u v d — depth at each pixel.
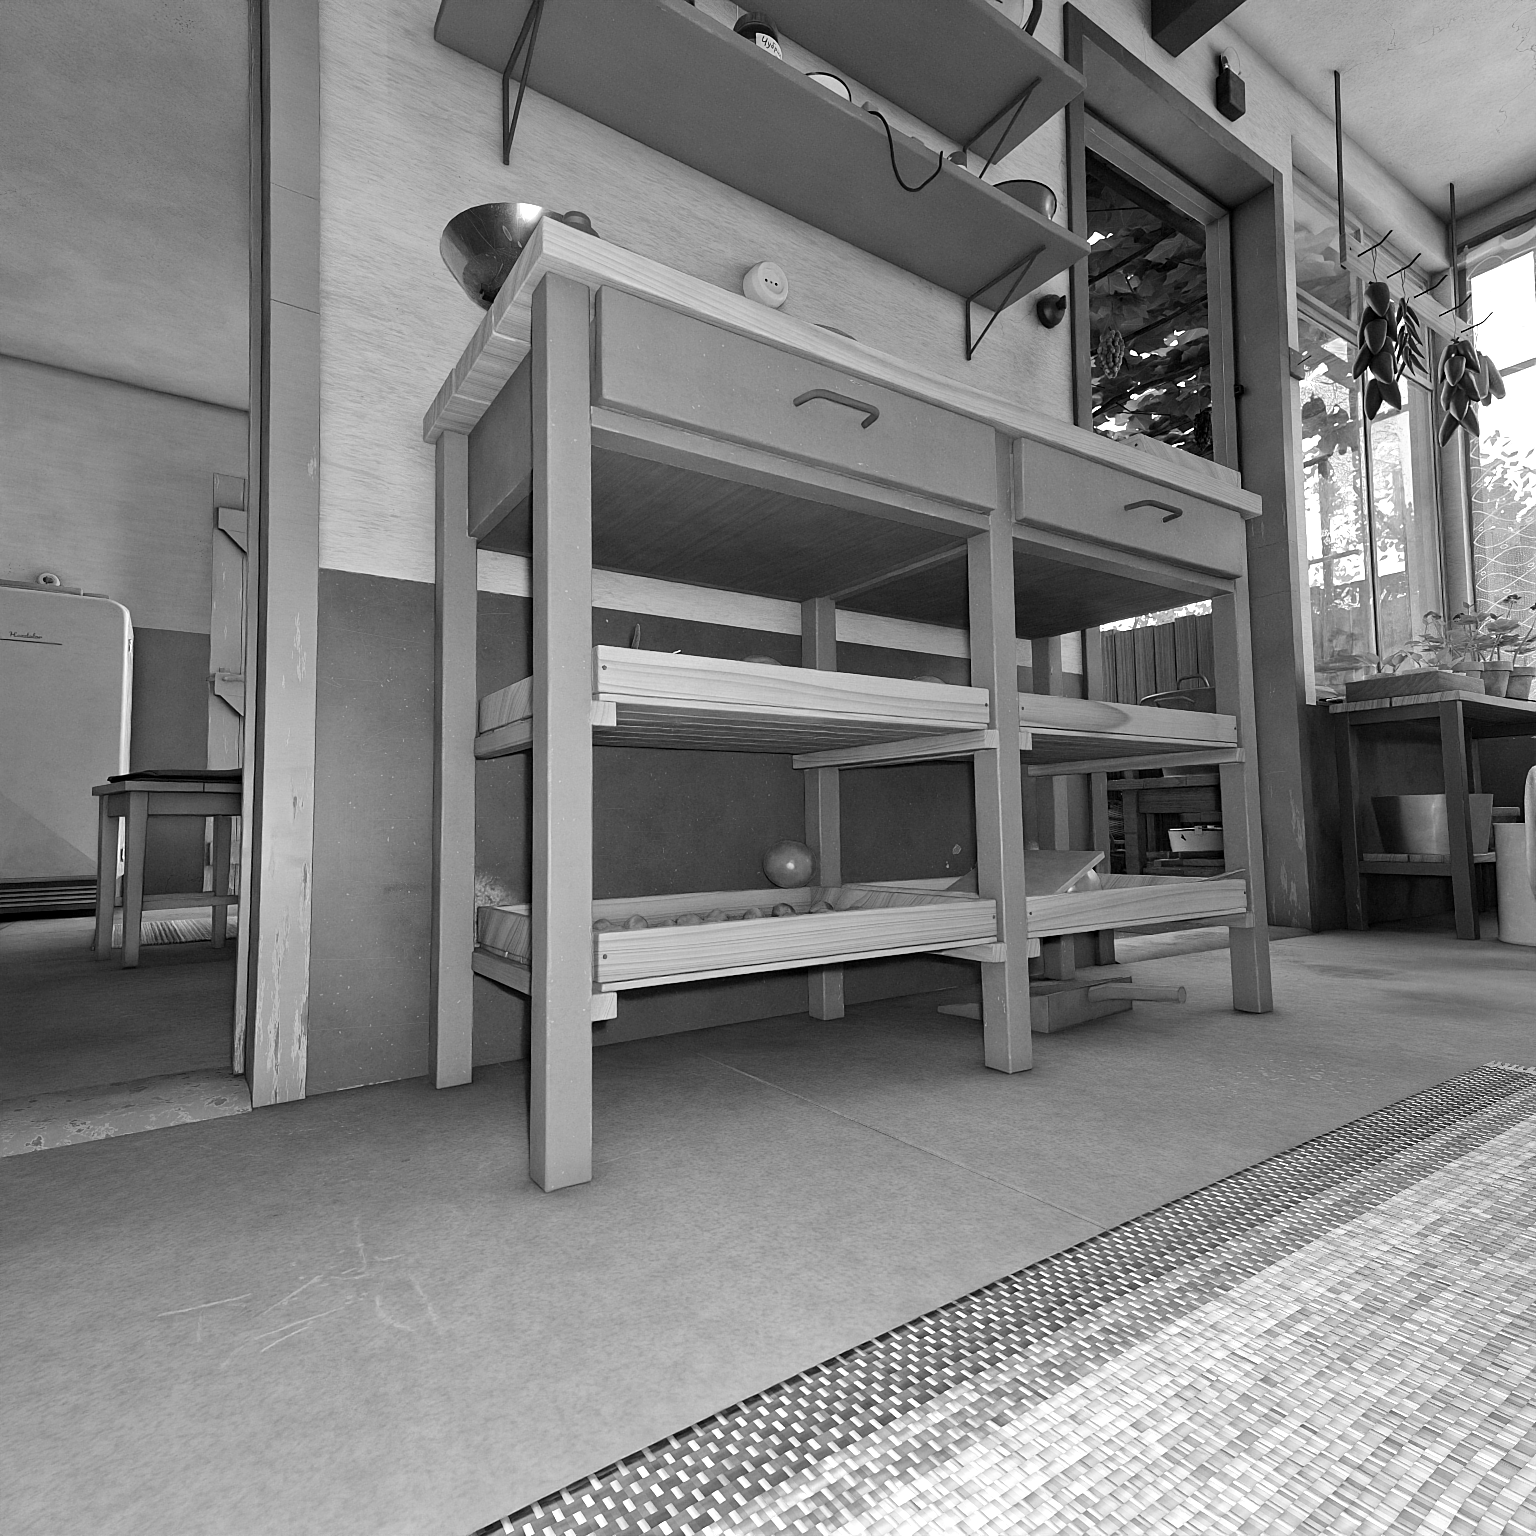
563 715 0.729
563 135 1.231
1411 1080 0.979
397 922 1.037
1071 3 1.936
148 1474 0.409
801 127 1.275
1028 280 1.634
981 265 1.587
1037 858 1.316
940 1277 0.559
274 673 0.973
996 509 1.057
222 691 3.937
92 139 2.646
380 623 1.050
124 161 2.726
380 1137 0.835
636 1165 0.750
